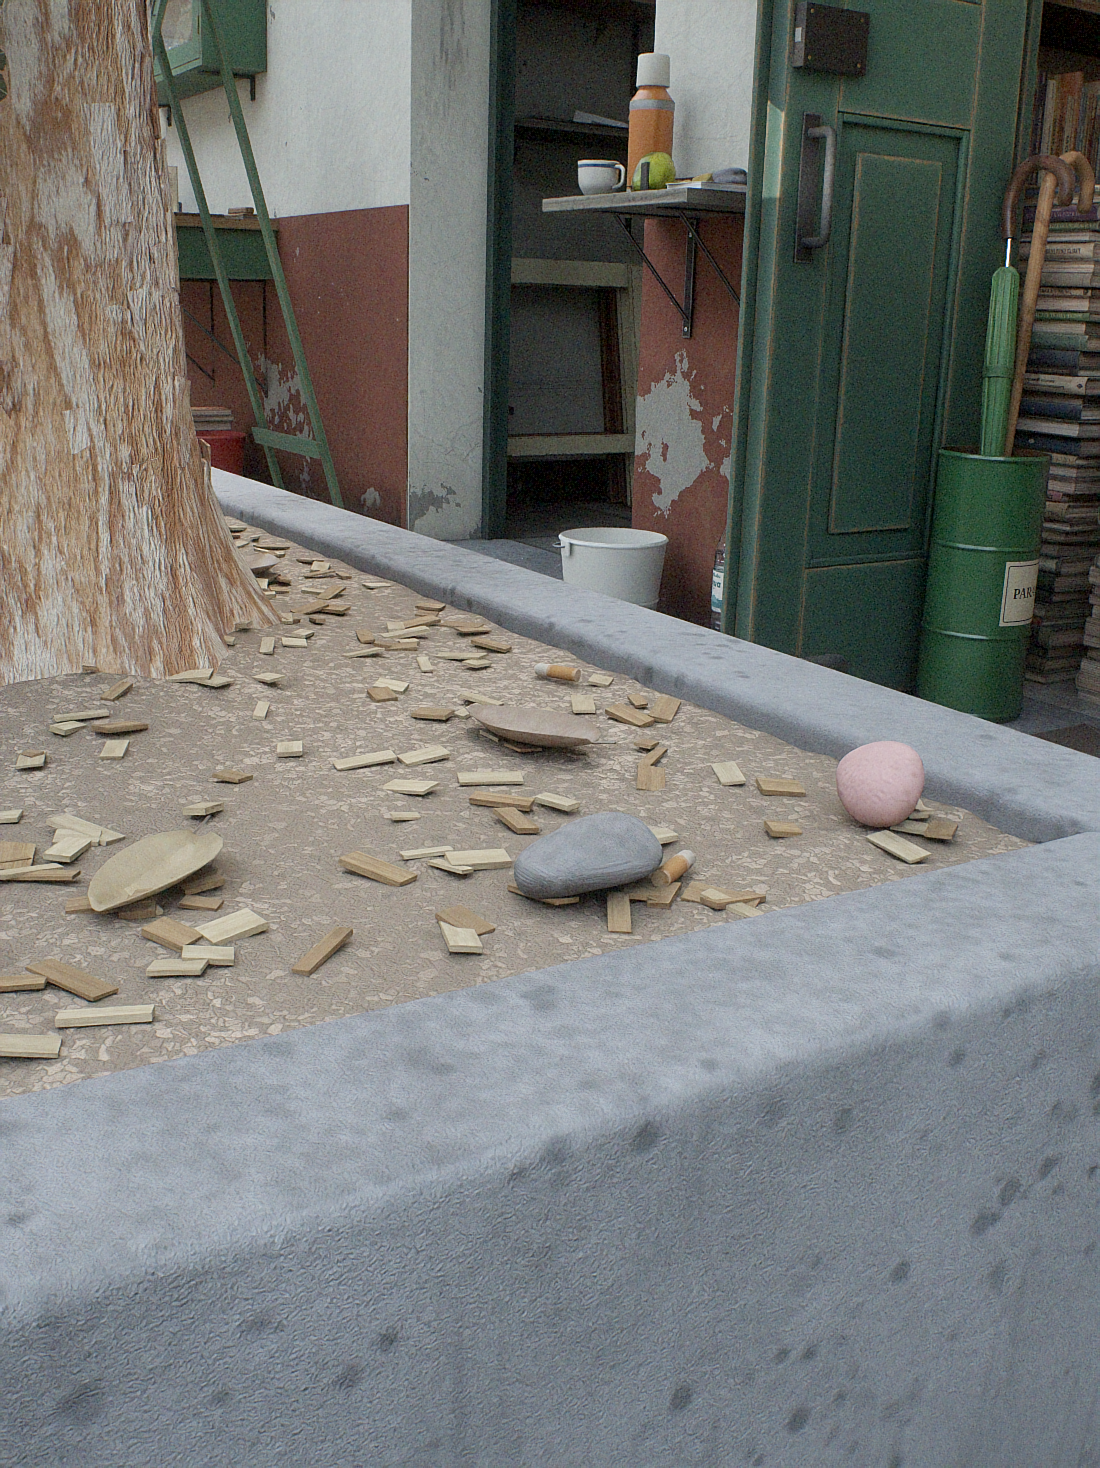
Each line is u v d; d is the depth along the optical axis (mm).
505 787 680
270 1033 447
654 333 2815
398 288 3733
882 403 2282
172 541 834
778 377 2151
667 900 548
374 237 3816
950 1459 512
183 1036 442
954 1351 494
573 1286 384
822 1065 415
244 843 601
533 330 4604
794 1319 440
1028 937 487
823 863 597
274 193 4383
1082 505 2523
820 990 445
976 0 2168
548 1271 377
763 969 458
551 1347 386
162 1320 318
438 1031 413
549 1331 384
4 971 481
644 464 2901
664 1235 398
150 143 823
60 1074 420
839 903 511
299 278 4281
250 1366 334
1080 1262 523
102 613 803
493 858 584
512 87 3669
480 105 3664
